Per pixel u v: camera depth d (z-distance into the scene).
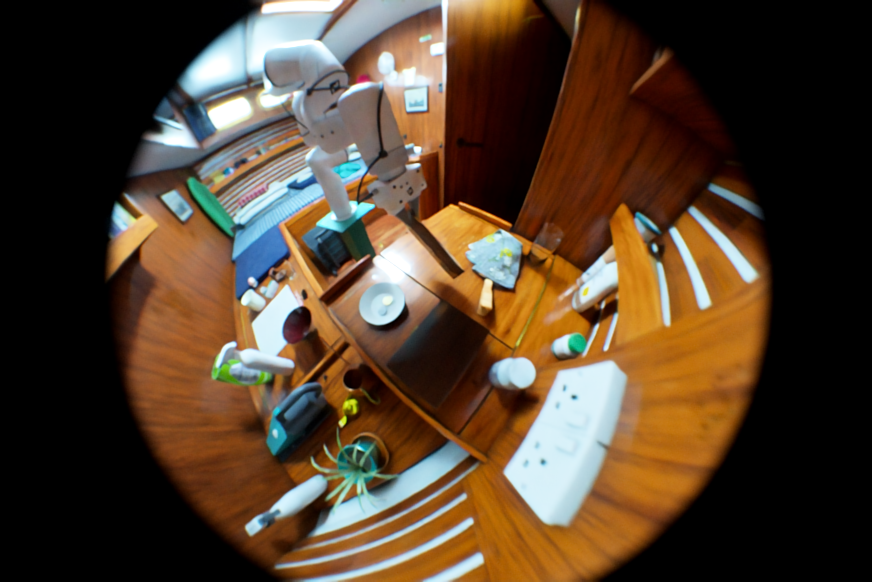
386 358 0.302
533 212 0.430
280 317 0.549
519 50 0.213
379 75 0.806
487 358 0.302
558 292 0.384
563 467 0.066
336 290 0.380
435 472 0.271
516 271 0.405
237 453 0.151
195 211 0.437
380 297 0.369
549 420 0.124
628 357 0.098
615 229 0.234
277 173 1.359
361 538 0.095
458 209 0.587
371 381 0.391
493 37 0.175
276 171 1.332
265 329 0.512
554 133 0.241
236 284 0.600
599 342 0.247
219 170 0.671
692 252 0.092
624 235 0.193
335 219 0.616
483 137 0.499
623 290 0.153
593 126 0.174
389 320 0.323
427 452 0.337
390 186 0.222
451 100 0.344
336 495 0.229
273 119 0.836
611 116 0.134
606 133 0.165
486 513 0.088
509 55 0.231
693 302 0.073
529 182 0.831
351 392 0.361
